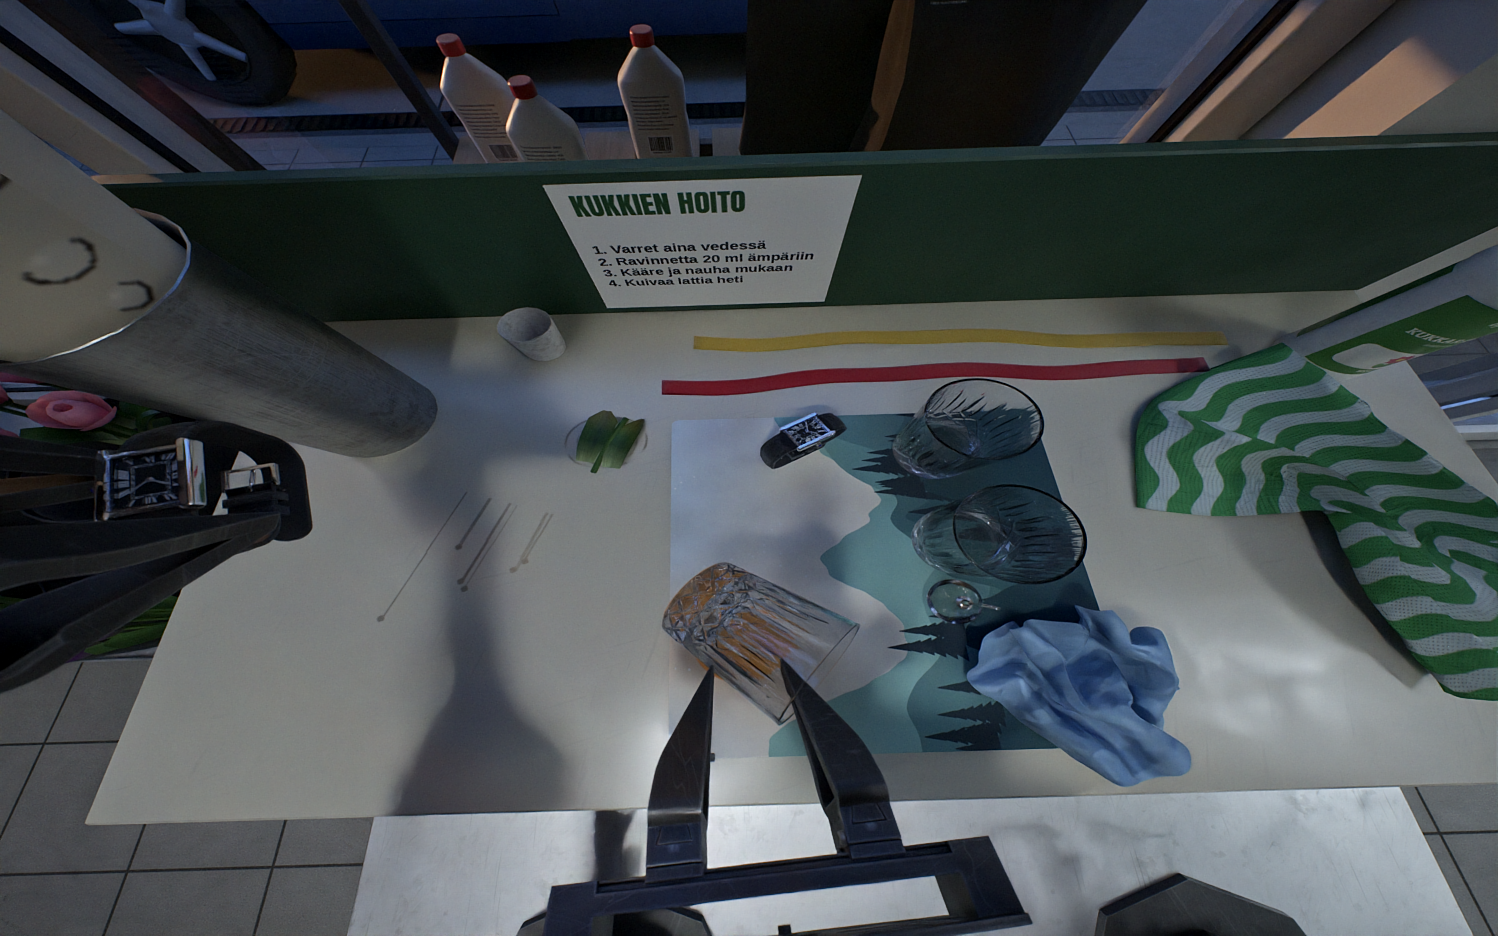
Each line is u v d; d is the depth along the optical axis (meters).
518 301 0.427
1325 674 0.320
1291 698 0.314
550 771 0.303
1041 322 0.442
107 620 0.124
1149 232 0.361
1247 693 0.316
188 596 0.351
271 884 0.928
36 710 1.058
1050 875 0.405
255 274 0.379
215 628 0.342
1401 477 0.346
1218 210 0.340
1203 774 0.298
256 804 0.298
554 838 0.420
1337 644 0.327
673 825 0.163
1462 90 0.272
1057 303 0.450
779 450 0.331
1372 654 0.324
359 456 0.386
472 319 0.452
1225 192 0.323
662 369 0.426
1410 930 0.388
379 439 0.366
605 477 0.385
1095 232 0.359
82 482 0.155
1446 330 0.326
